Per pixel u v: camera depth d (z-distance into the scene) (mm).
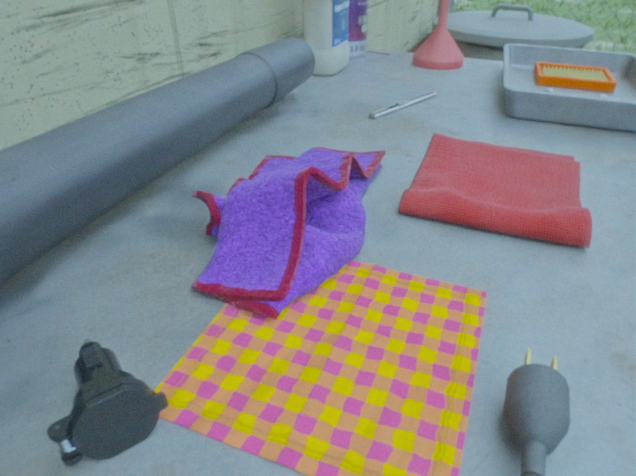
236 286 288
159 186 423
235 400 229
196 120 410
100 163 322
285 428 215
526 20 1613
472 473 198
